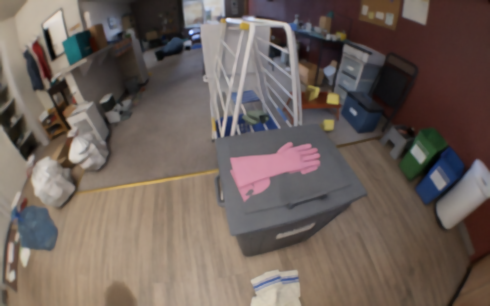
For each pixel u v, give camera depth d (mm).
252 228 386
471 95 427
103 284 605
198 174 1199
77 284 541
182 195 1081
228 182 482
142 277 691
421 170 947
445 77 662
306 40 2732
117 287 616
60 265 584
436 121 894
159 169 1239
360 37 1539
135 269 718
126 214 962
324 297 613
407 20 797
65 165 1210
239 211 419
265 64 1070
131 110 1940
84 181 1141
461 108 574
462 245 461
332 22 1899
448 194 681
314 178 475
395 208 903
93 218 910
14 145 945
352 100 1471
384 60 1283
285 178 480
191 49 4343
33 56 865
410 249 668
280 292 650
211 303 631
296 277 709
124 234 862
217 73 1050
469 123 512
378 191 1021
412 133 1116
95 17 2463
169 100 2025
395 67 1221
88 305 468
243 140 603
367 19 1287
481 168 344
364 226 859
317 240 844
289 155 527
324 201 425
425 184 861
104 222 901
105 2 2660
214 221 956
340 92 2066
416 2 562
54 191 814
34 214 797
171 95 2127
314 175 483
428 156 819
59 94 1519
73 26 998
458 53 415
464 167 580
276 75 2486
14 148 861
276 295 621
